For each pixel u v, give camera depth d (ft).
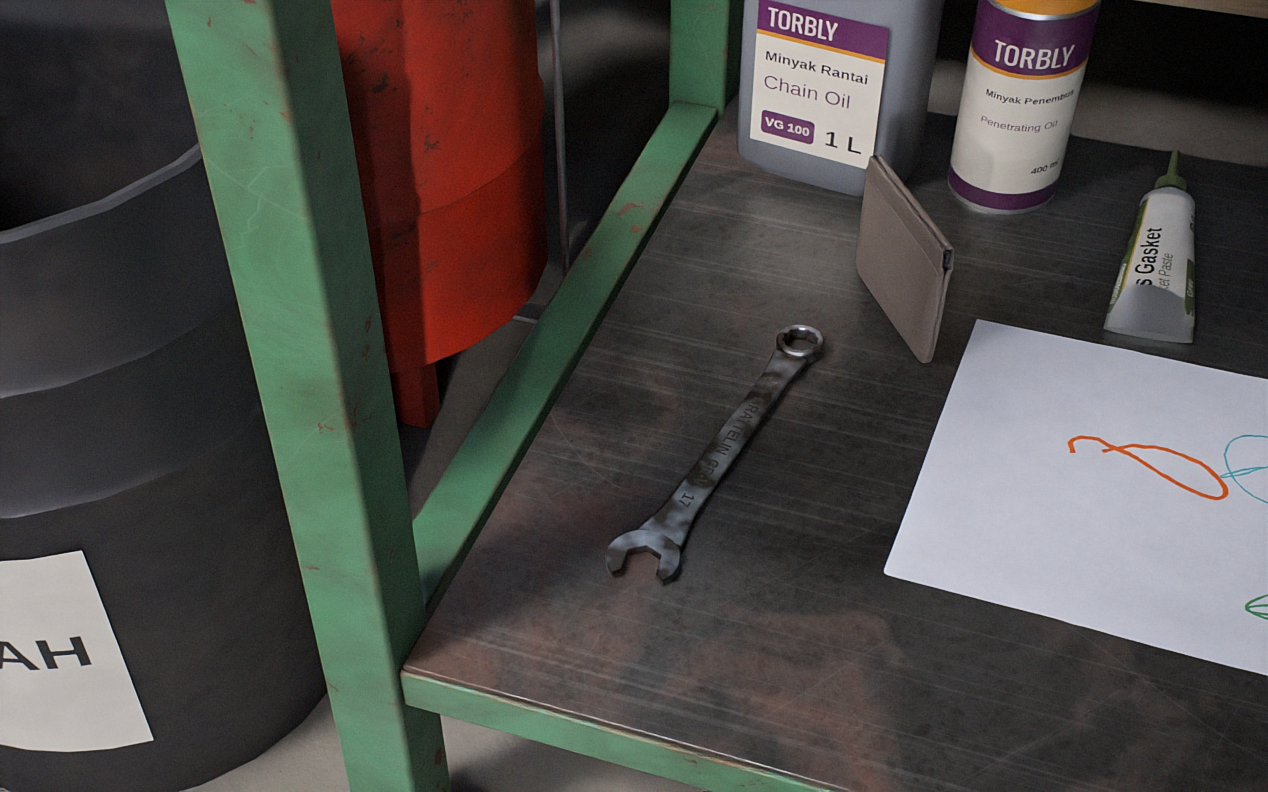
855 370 3.274
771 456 3.111
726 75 3.876
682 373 3.274
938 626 2.826
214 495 2.870
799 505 3.023
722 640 2.809
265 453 2.931
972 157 3.554
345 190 2.145
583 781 3.380
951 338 3.336
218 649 3.132
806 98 3.536
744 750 2.656
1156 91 5.072
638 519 3.004
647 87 5.134
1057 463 3.087
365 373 2.350
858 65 3.423
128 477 2.715
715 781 2.700
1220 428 3.147
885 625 2.828
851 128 3.535
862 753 2.650
